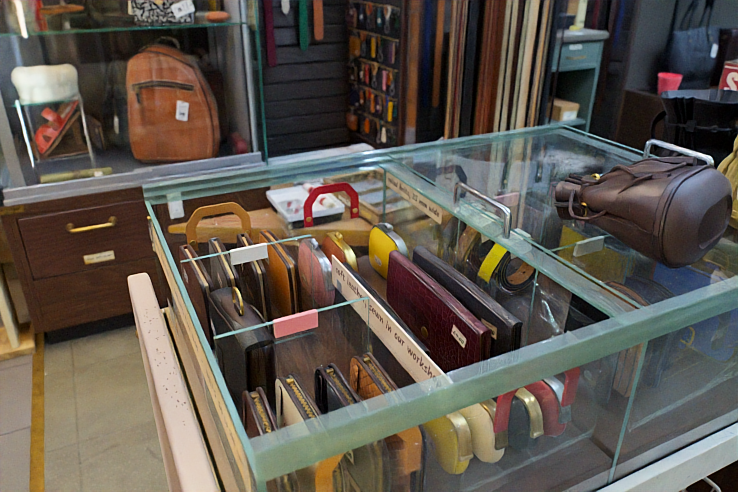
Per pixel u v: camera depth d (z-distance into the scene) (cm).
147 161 193.5
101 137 206.0
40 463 146.2
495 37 186.1
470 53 193.3
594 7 311.8
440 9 268.1
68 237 176.1
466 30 198.1
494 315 60.4
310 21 248.0
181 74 182.7
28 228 170.1
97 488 139.6
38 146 210.0
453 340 61.6
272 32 240.1
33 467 145.0
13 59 206.6
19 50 206.3
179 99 185.2
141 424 158.7
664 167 55.0
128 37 219.8
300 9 241.0
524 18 182.8
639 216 53.1
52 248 175.3
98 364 181.3
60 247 176.2
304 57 253.1
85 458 147.8
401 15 213.2
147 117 187.1
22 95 173.4
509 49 186.7
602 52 314.8
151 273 192.4
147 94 183.9
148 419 160.2
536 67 190.7
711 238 54.2
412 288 67.5
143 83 182.3
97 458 147.8
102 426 157.8
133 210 181.4
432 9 270.7
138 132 189.5
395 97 228.9
